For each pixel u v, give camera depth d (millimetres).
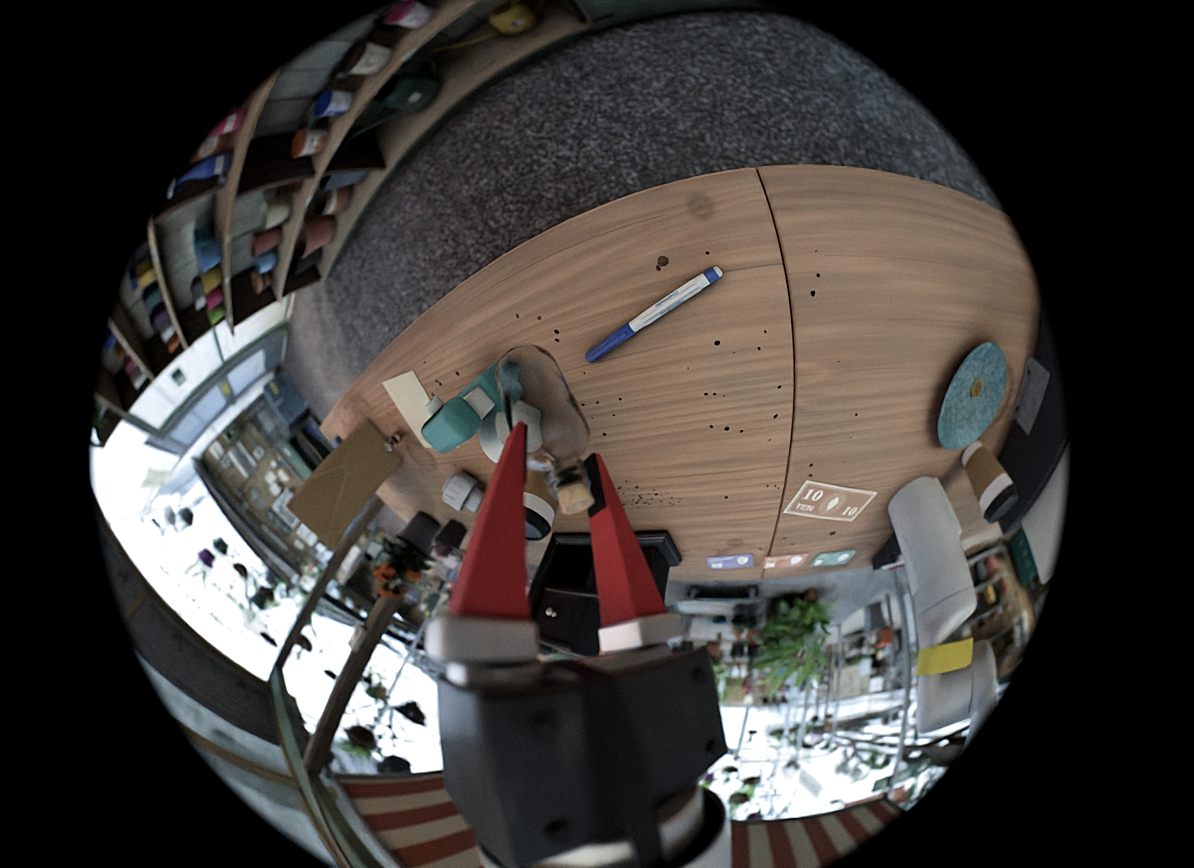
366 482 454
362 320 1461
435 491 594
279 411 2439
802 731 1726
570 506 115
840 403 184
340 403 484
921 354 108
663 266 173
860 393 168
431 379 335
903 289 89
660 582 404
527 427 118
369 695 1507
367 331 1525
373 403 429
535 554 655
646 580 98
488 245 962
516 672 51
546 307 226
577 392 282
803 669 1628
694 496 336
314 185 370
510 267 205
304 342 1866
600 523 117
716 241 145
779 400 212
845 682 2834
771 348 184
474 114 482
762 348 188
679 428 273
